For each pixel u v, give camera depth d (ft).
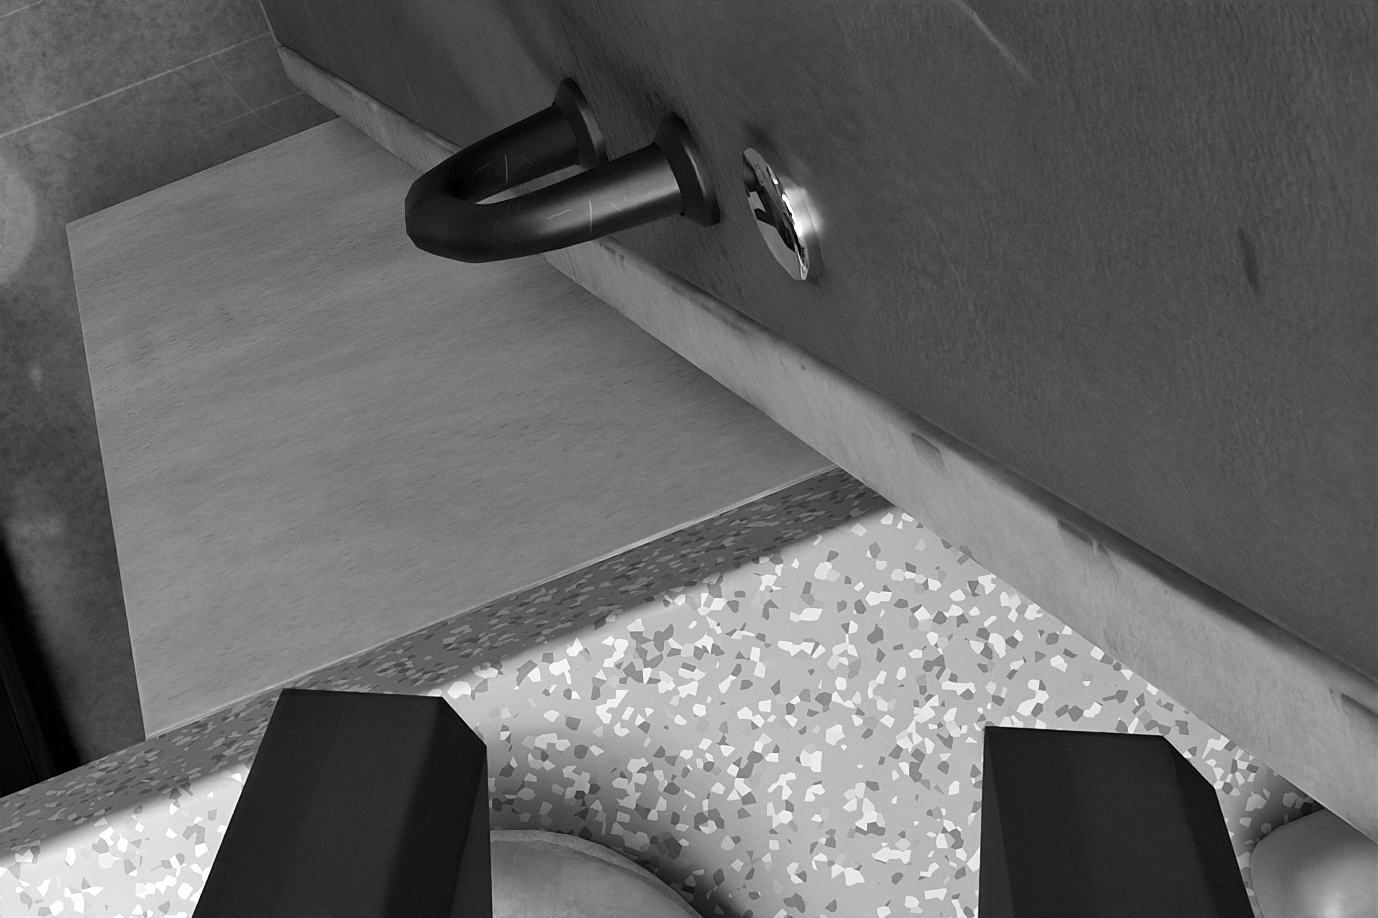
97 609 4.763
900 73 1.118
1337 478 0.833
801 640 1.751
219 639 2.022
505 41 2.108
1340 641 0.882
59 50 4.691
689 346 1.832
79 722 4.775
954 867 1.767
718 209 1.568
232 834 0.364
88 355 3.385
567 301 2.673
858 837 1.762
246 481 2.458
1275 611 0.930
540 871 1.649
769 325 1.558
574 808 1.752
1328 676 0.913
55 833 1.748
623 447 2.111
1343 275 0.773
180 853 1.742
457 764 0.389
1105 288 0.974
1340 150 0.744
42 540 4.750
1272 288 0.826
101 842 1.739
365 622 1.930
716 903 1.761
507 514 2.054
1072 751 0.376
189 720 1.871
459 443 2.307
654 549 1.847
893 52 1.117
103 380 3.185
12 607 4.755
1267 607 0.936
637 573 1.812
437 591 1.937
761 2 1.295
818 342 1.451
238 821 0.368
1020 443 1.153
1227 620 0.987
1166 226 0.892
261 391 2.802
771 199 1.371
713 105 1.481
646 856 1.756
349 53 3.354
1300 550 0.886
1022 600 1.756
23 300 4.719
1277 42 0.757
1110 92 0.896
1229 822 1.773
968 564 1.753
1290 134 0.771
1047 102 0.959
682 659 1.748
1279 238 0.807
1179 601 1.028
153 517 2.458
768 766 1.756
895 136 1.160
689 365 2.272
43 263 4.716
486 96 2.325
